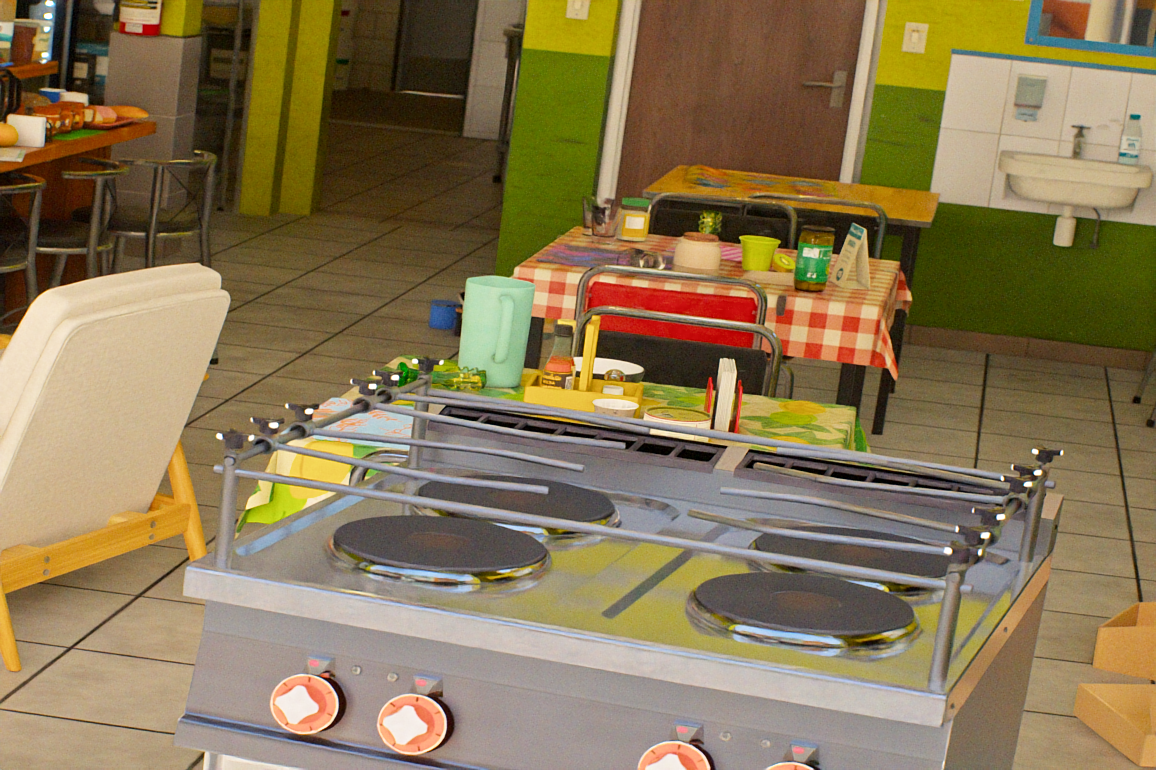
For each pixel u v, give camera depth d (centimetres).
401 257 1032.8
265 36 1096.9
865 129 936.2
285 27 1094.7
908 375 876.5
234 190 1186.2
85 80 1115.5
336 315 891.7
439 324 882.9
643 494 335.0
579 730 279.7
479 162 1383.1
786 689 266.3
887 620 282.7
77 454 504.4
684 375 504.9
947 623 264.2
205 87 1121.3
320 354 820.6
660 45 936.7
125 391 507.3
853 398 667.7
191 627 525.2
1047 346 929.9
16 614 522.7
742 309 564.2
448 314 882.4
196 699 291.2
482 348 456.3
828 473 330.2
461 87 1747.7
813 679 265.3
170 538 590.3
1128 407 855.0
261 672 289.5
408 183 1267.6
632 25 931.5
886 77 918.5
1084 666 554.0
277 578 281.6
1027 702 525.1
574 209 946.2
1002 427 803.0
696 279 561.0
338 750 285.1
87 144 747.9
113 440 514.3
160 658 503.5
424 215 1159.6
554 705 280.6
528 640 273.6
